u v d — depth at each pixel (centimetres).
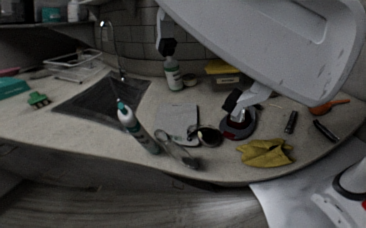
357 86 42.6
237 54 7.3
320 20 7.1
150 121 17.2
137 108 17.7
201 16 7.7
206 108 37.2
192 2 7.8
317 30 7.1
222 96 46.8
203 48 63.3
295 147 22.9
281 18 7.3
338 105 39.5
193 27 7.7
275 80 7.0
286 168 15.1
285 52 7.0
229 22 7.4
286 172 13.7
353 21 6.0
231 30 7.4
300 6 7.2
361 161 5.5
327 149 19.8
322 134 26.5
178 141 15.9
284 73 6.9
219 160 15.7
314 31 7.1
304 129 29.9
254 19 7.3
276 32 7.1
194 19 7.7
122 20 36.9
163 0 8.2
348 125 27.4
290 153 20.7
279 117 36.4
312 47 6.8
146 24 47.3
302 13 7.2
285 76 6.9
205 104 39.5
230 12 7.4
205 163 12.5
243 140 25.3
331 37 6.7
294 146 23.3
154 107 26.2
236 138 24.6
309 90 6.7
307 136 26.7
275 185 10.4
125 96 21.8
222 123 29.5
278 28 7.1
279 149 19.7
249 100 8.0
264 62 7.1
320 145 22.1
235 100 8.3
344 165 13.6
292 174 16.2
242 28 7.3
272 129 30.7
